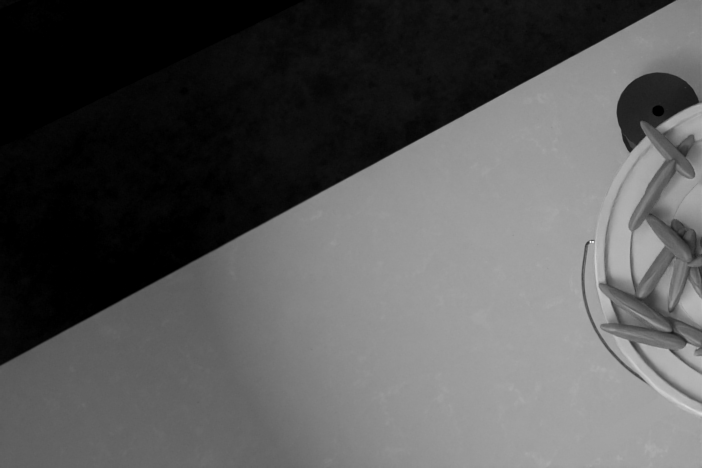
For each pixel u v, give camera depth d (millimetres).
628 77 1258
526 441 1098
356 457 1095
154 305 1162
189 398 1122
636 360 754
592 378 1122
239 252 1184
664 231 775
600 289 769
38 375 1135
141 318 1157
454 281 1166
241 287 1168
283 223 1196
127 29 2020
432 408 1113
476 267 1172
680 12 1291
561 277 1165
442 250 1180
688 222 806
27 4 1813
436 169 1218
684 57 1267
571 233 1185
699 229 803
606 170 1213
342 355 1137
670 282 777
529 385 1120
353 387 1123
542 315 1149
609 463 1088
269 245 1186
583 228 1187
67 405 1122
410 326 1147
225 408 1117
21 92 2017
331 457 1096
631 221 792
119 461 1099
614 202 805
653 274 771
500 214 1195
